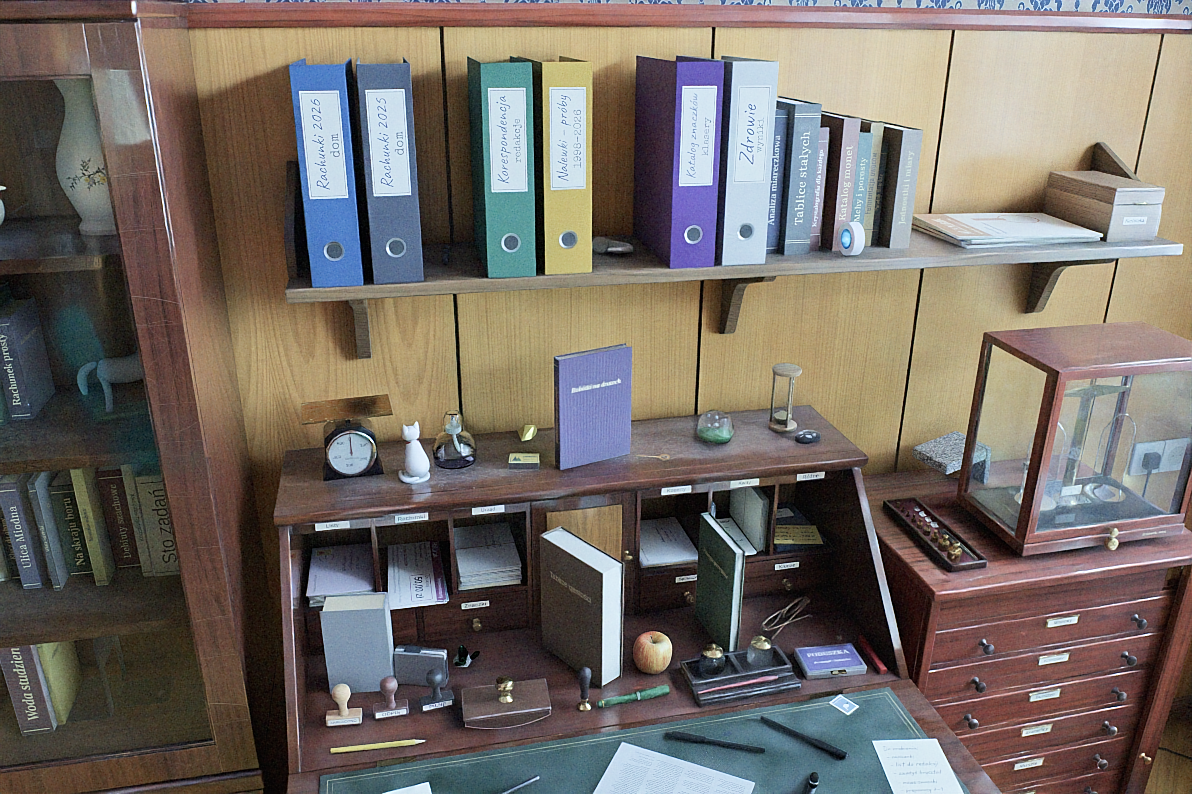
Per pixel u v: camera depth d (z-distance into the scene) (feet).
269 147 5.131
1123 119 6.244
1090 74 6.068
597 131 5.499
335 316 5.555
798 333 6.289
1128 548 5.803
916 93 5.850
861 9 5.553
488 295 5.717
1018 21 5.783
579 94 4.553
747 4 5.478
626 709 5.113
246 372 5.558
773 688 5.211
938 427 6.833
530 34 5.218
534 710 4.955
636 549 5.742
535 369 5.963
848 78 5.717
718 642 5.622
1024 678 5.920
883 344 6.469
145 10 3.804
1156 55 6.124
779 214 5.238
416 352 5.747
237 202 5.198
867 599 5.680
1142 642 6.052
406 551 5.979
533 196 4.672
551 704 5.147
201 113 4.991
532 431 5.881
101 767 4.888
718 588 5.529
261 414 5.672
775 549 6.054
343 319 5.572
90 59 3.693
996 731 6.045
